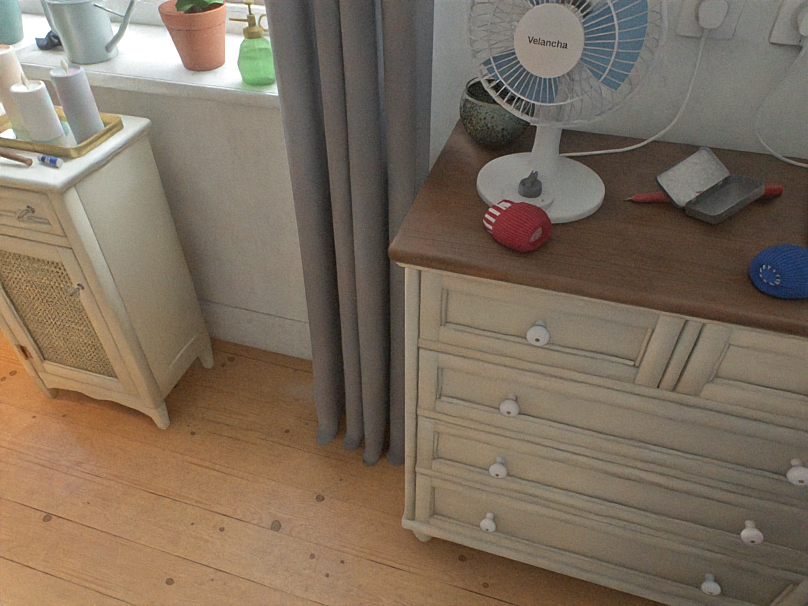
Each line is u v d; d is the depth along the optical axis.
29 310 1.409
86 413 1.623
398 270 1.142
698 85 0.939
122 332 1.330
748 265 0.734
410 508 1.217
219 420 1.601
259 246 1.549
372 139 0.969
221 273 1.662
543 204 0.793
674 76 0.941
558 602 1.241
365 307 1.171
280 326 1.709
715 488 0.906
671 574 1.102
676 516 0.988
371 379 1.304
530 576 1.282
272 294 1.654
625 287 0.704
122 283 1.297
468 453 1.050
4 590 1.269
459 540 1.229
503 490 1.079
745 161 0.931
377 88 0.946
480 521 1.185
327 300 1.267
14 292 1.376
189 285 1.544
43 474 1.481
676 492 0.949
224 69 1.273
